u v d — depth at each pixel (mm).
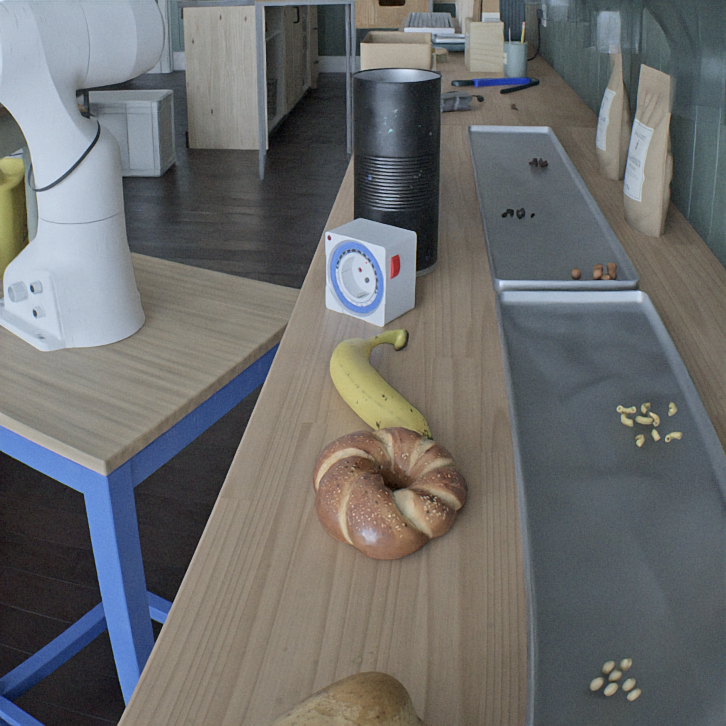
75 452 765
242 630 412
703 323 719
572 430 576
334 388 677
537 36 2651
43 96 910
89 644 1478
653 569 403
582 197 1131
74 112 934
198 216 4236
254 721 342
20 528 1856
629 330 723
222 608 430
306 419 632
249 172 5020
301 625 414
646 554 419
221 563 470
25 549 1777
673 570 395
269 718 344
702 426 539
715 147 886
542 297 799
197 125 5628
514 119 1668
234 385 938
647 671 312
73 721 1247
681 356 664
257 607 431
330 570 460
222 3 5409
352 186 1248
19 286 1009
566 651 356
